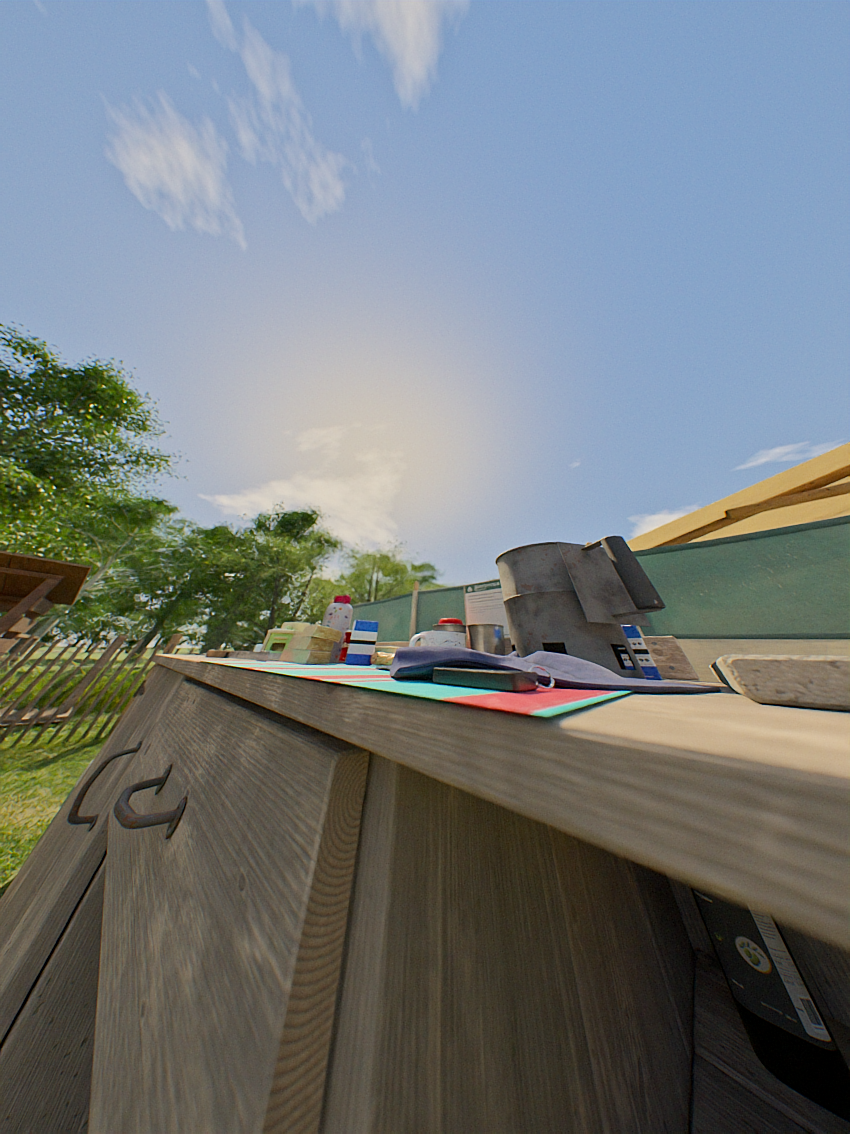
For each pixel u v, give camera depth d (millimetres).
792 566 570
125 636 3003
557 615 381
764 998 222
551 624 378
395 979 109
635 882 280
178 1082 109
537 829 208
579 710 95
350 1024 104
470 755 84
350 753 153
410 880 129
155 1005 138
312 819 134
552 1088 134
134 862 238
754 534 642
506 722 82
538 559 450
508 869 172
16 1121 262
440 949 126
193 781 244
